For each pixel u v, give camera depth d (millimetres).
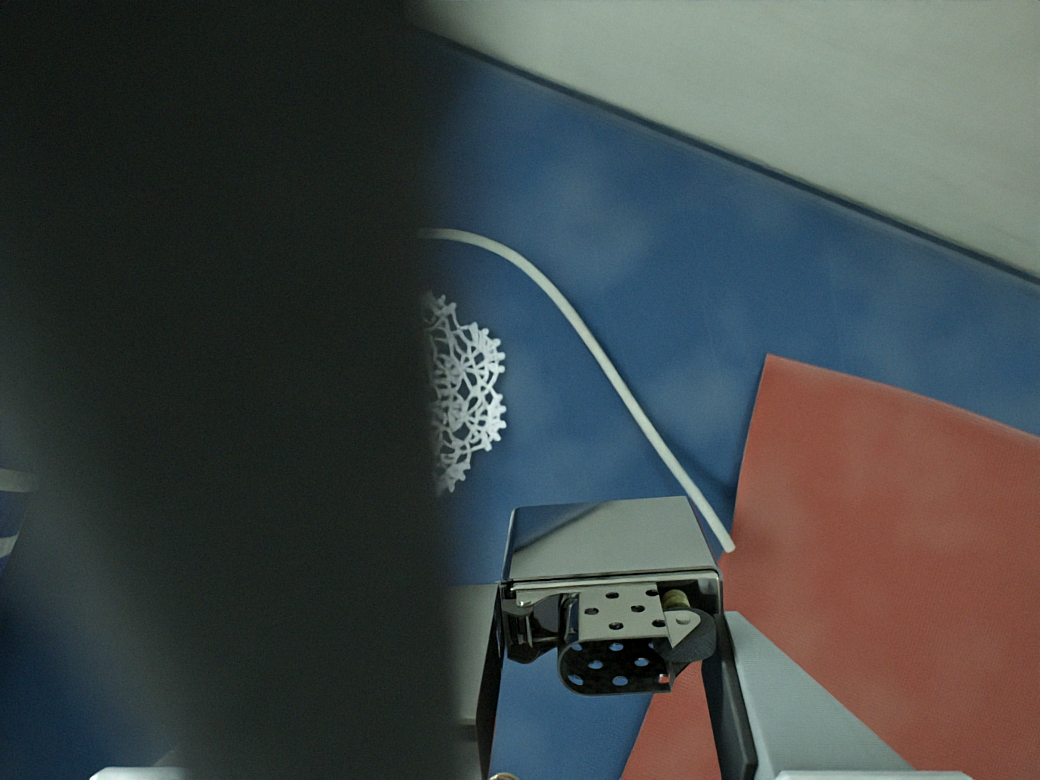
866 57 299
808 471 398
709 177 407
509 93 407
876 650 395
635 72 379
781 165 414
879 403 401
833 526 397
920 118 324
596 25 352
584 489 397
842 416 400
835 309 404
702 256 404
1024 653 396
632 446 398
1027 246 394
